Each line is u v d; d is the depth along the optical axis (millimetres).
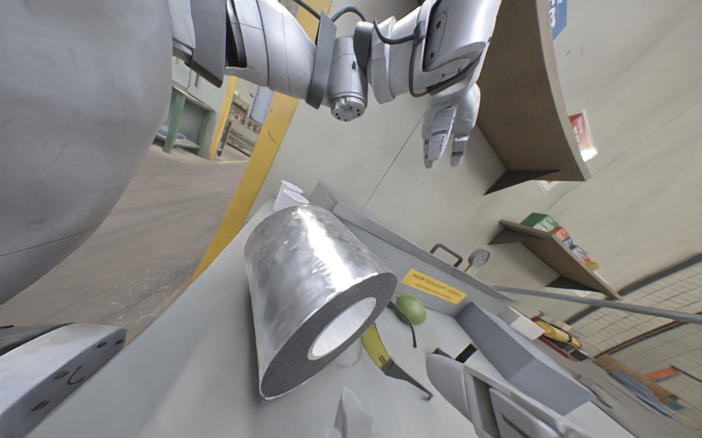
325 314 114
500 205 1026
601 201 1265
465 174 845
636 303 2305
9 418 221
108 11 99
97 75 97
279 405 148
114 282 912
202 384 138
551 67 509
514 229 1076
